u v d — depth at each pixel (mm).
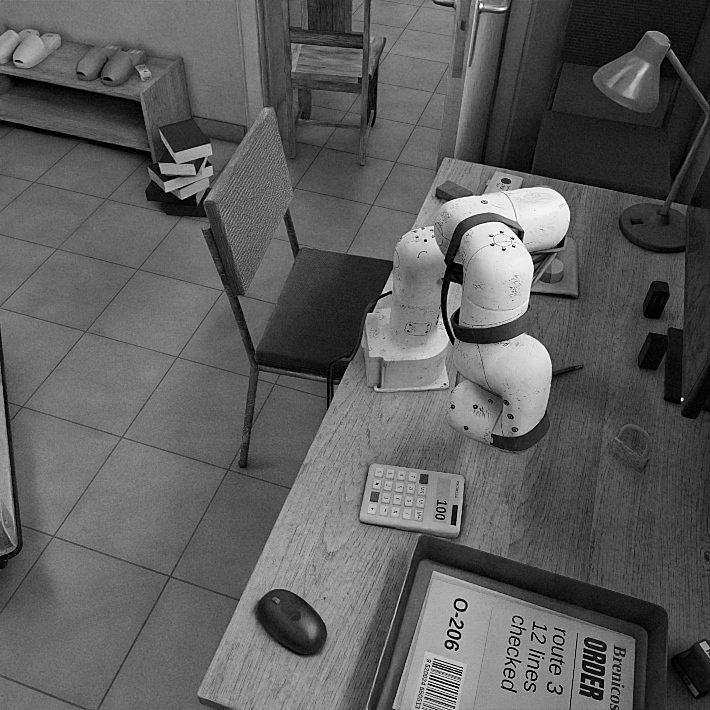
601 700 885
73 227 2704
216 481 1959
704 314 1017
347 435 1160
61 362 2240
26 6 3012
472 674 903
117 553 1807
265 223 1640
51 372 2210
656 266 1474
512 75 2553
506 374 862
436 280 1093
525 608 963
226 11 2742
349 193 2904
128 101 3164
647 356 1250
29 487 1930
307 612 925
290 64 2759
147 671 1614
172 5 2797
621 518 1069
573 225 1563
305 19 2632
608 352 1303
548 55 2477
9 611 1699
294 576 993
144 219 2750
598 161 2263
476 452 1144
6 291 2454
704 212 1184
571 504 1084
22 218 2734
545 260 936
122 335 2326
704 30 2273
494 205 869
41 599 1721
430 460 1131
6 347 2277
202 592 1743
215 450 2029
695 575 1010
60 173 2946
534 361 856
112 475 1963
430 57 3766
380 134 3223
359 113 3346
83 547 1816
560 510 1076
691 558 1028
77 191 2863
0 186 2872
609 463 1137
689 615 970
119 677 1603
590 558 1024
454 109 1734
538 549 1031
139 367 2234
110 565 1784
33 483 1939
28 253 2594
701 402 976
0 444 1804
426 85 3552
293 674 904
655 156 2293
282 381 2211
